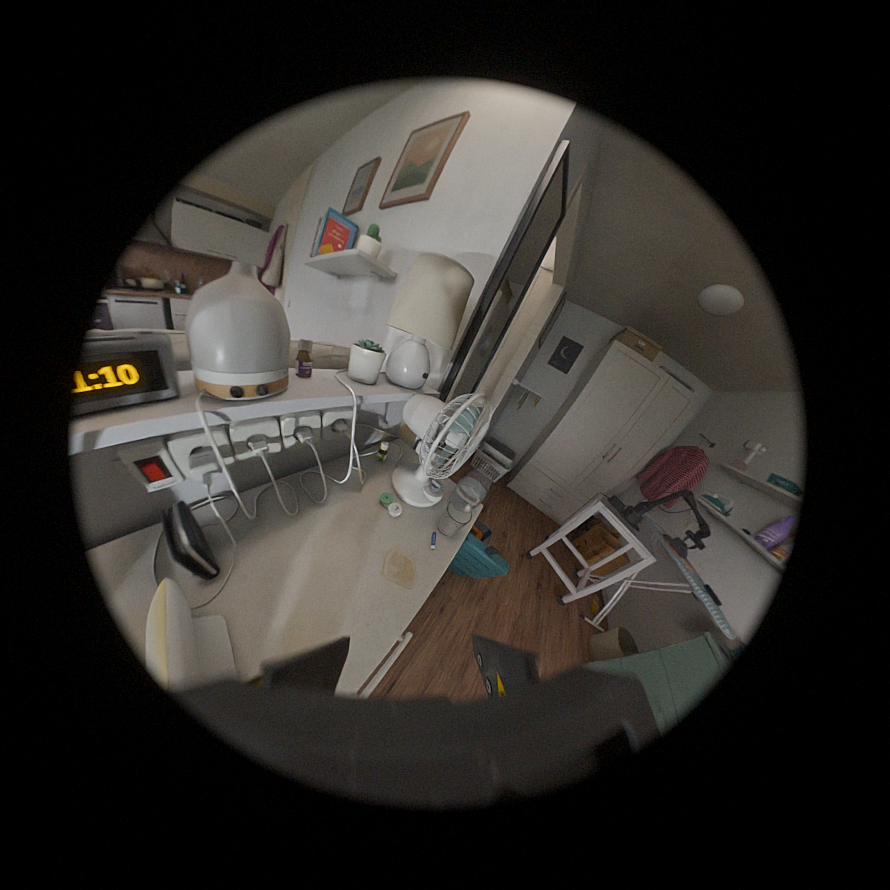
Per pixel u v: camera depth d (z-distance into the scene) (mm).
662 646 427
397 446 602
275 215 1108
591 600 1025
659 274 556
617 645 548
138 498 98
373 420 501
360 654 154
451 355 492
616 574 700
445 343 344
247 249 1176
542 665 580
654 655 327
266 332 127
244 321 104
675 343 917
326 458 428
